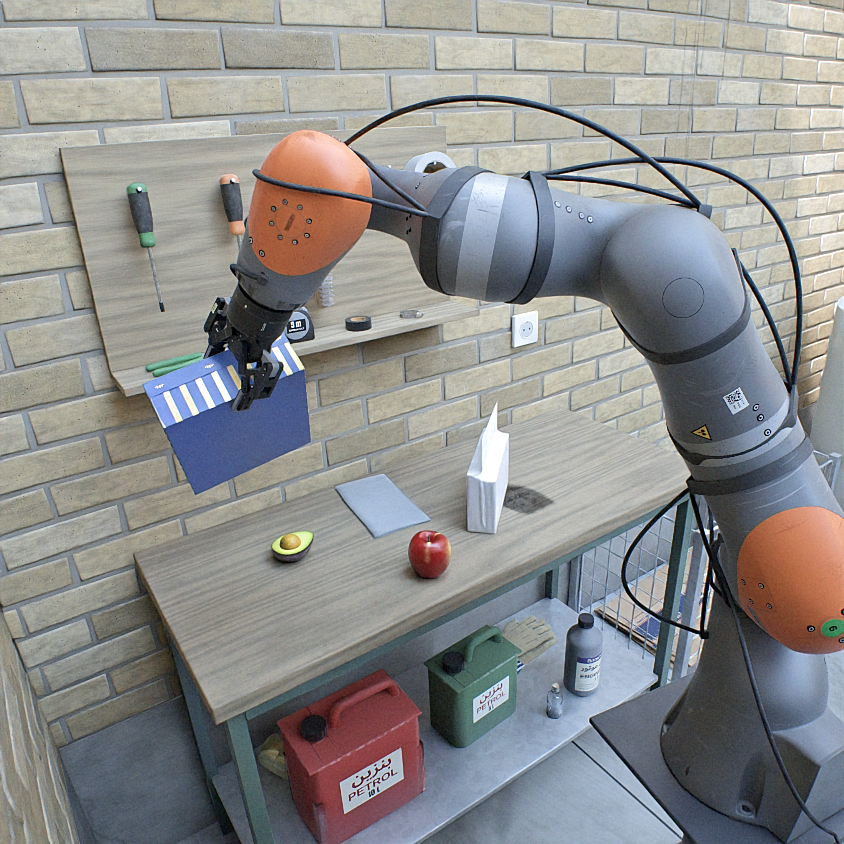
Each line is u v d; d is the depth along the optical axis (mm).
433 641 1952
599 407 2038
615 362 2013
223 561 1297
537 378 1843
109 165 1078
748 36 1890
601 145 1702
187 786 1612
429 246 689
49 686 1331
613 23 1597
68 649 1328
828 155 2334
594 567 2133
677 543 1636
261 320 803
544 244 673
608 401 2056
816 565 717
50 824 934
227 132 1187
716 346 637
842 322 2162
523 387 1823
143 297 1176
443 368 1644
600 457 1628
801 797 832
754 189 672
